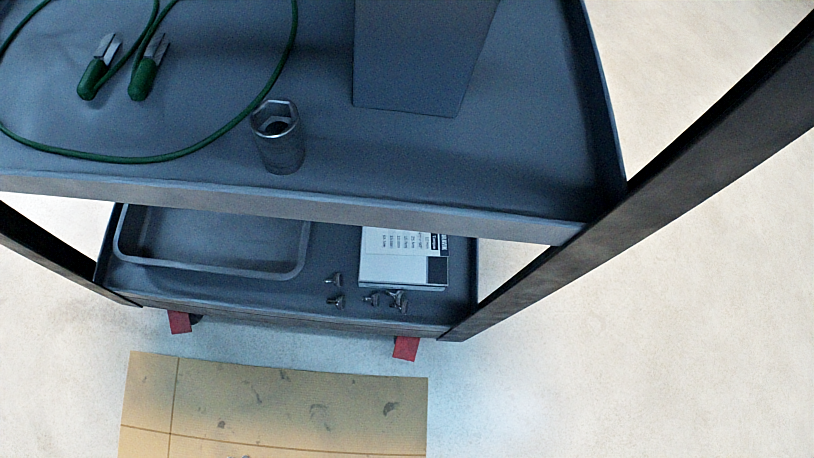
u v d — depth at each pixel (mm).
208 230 539
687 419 719
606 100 250
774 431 724
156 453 594
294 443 633
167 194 203
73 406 600
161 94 241
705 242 870
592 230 206
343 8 282
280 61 254
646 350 761
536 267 270
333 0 285
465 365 716
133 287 501
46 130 223
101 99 235
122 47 251
